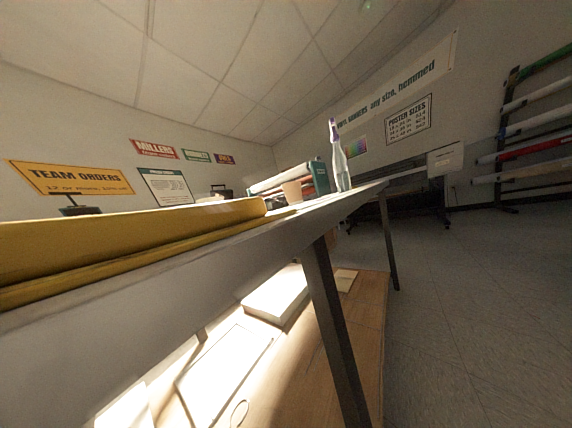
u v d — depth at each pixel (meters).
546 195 2.255
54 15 1.577
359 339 0.727
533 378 0.691
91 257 0.093
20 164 1.808
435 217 2.617
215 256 0.082
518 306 0.942
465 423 0.605
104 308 0.057
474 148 2.388
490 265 1.268
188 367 0.845
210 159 3.011
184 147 2.712
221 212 0.145
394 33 2.246
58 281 0.068
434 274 1.273
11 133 1.819
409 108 2.602
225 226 0.149
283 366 0.705
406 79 2.551
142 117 2.404
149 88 2.111
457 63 2.298
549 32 2.029
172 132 2.623
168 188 2.467
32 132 1.876
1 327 0.050
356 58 2.361
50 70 1.933
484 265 1.277
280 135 3.905
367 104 2.882
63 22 1.608
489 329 0.844
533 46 2.071
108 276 0.074
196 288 0.075
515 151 2.050
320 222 0.184
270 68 2.106
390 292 1.180
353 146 3.202
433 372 0.716
